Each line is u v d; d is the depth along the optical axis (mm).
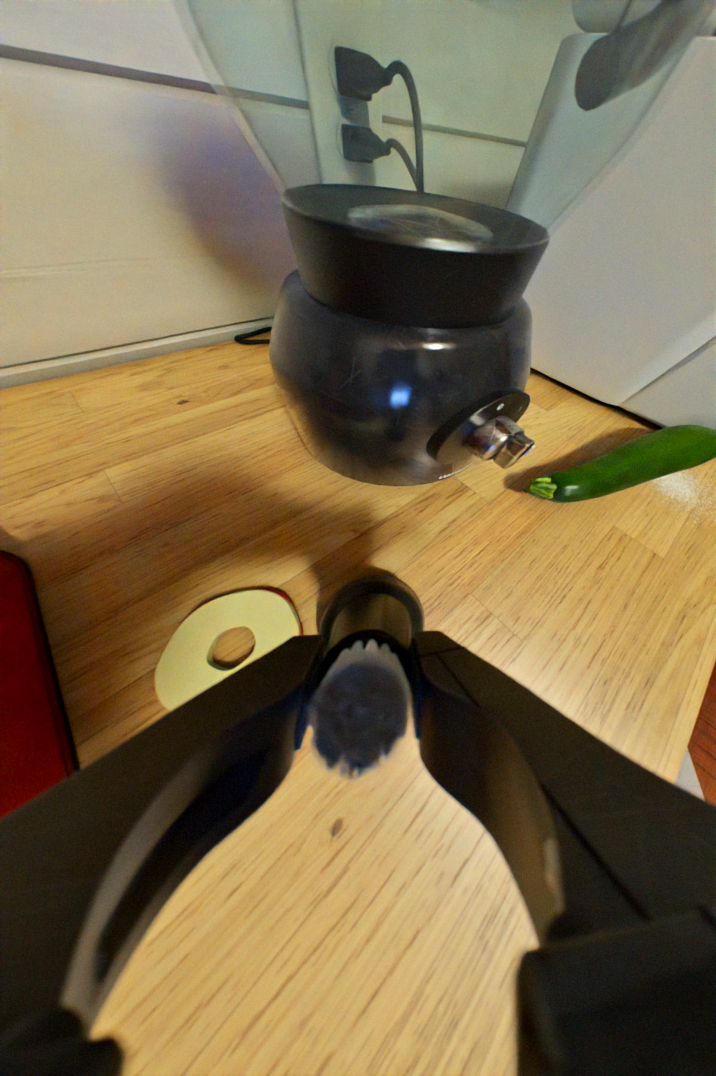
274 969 91
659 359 243
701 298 200
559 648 158
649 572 194
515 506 216
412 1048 85
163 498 187
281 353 126
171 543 169
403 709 56
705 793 699
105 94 160
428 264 83
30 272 195
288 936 94
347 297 98
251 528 181
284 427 240
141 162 186
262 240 261
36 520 169
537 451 258
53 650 133
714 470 270
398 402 118
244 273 274
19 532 163
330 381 117
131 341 262
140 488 189
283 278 299
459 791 51
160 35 157
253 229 251
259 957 92
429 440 141
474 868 108
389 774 120
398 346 102
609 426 294
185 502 187
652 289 214
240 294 286
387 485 199
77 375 250
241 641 143
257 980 89
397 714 55
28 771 101
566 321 271
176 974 88
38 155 163
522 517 211
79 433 211
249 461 213
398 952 95
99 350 256
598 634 165
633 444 228
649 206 187
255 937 94
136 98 167
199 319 282
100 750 115
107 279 220
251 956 92
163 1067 80
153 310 253
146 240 216
